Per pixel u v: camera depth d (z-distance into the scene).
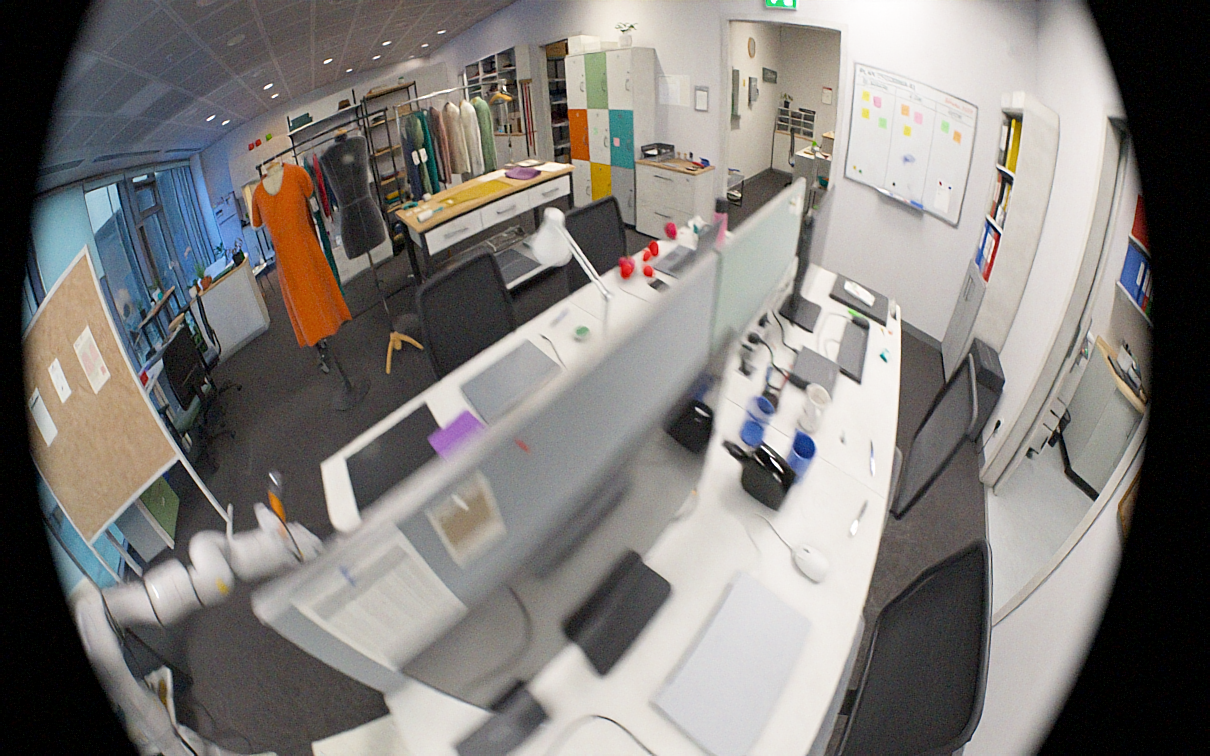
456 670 0.273
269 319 3.403
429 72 4.066
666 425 0.434
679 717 0.441
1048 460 0.835
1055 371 0.581
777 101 5.905
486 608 0.274
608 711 0.477
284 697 0.723
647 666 0.538
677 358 0.879
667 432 0.445
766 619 0.549
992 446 1.083
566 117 6.549
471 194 2.517
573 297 1.580
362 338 2.873
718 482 0.841
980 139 1.225
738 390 1.076
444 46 6.675
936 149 1.595
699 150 3.468
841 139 2.278
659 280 1.622
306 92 5.384
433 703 0.471
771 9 2.228
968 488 1.130
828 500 0.732
